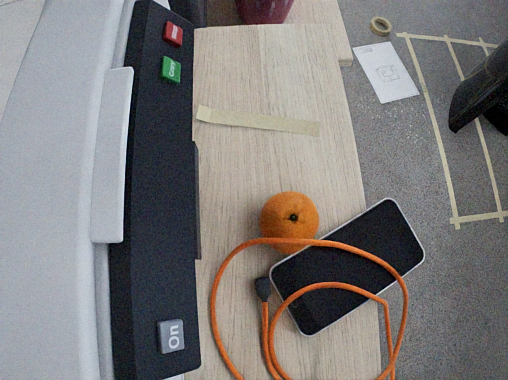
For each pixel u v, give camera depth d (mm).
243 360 278
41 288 125
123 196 145
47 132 146
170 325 151
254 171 327
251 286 297
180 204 181
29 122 147
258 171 327
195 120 342
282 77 358
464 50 1283
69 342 119
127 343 136
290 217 264
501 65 827
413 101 1192
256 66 362
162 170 175
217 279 292
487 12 1374
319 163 331
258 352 280
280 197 280
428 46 1277
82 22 166
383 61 1241
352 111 1172
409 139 1145
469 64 1260
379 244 300
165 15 202
